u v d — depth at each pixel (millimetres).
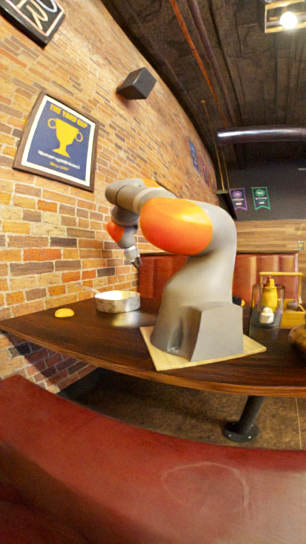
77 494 151
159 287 1571
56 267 967
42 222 874
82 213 1113
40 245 875
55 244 956
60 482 178
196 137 4300
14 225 743
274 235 6163
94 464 254
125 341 536
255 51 1176
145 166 1793
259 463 224
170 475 225
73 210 1048
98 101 1043
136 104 1549
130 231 1098
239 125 3899
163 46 1291
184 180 2986
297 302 607
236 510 107
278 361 360
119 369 407
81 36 566
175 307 449
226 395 989
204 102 3023
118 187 658
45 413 446
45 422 401
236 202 6535
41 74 541
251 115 3323
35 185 805
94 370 1172
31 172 749
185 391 1078
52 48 470
